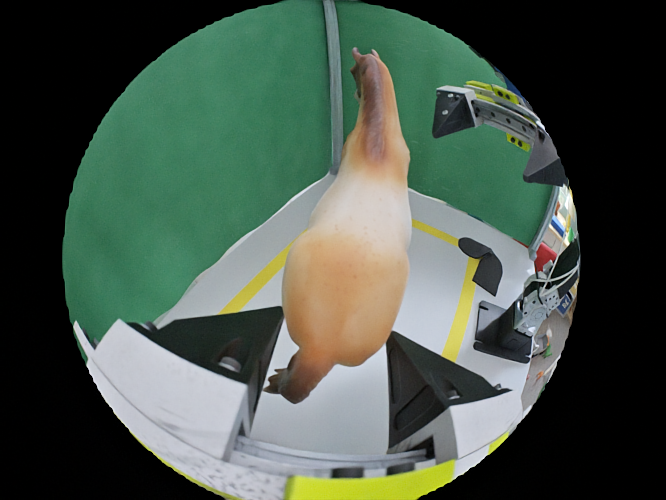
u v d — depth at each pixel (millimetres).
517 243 546
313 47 434
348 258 77
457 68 328
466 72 319
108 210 243
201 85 293
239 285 503
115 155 209
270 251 571
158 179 331
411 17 204
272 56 371
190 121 326
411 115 556
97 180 191
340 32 416
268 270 529
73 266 171
